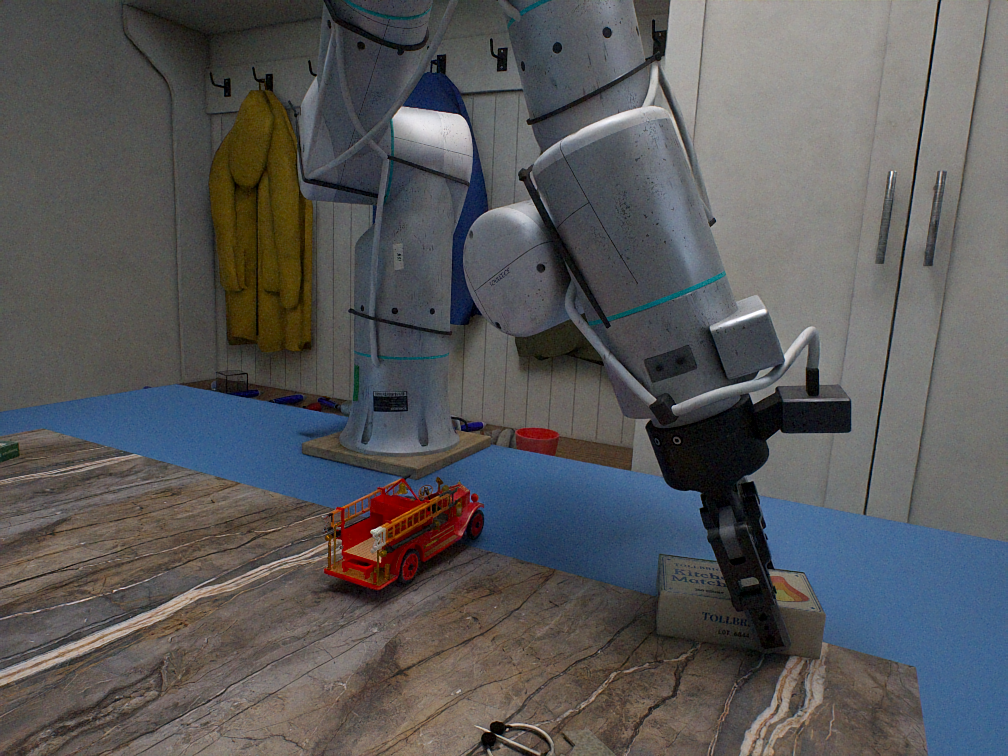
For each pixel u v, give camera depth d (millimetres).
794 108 1084
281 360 2432
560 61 522
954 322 1025
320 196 796
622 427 1875
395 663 432
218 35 2359
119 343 2264
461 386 2098
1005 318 995
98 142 2120
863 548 653
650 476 848
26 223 1963
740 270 1155
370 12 628
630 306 427
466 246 528
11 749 343
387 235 806
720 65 1125
